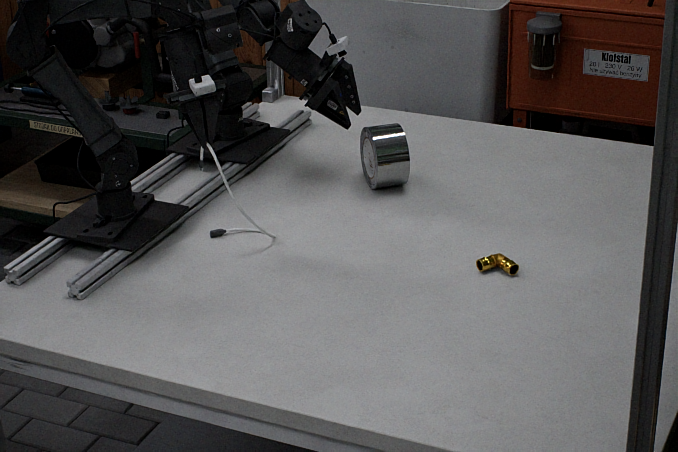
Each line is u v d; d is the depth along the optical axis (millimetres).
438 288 2071
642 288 1450
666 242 1413
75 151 4040
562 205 2349
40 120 3581
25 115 3621
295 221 2317
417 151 2605
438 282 2090
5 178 3919
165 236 2275
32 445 2957
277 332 1957
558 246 2197
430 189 2431
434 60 3210
